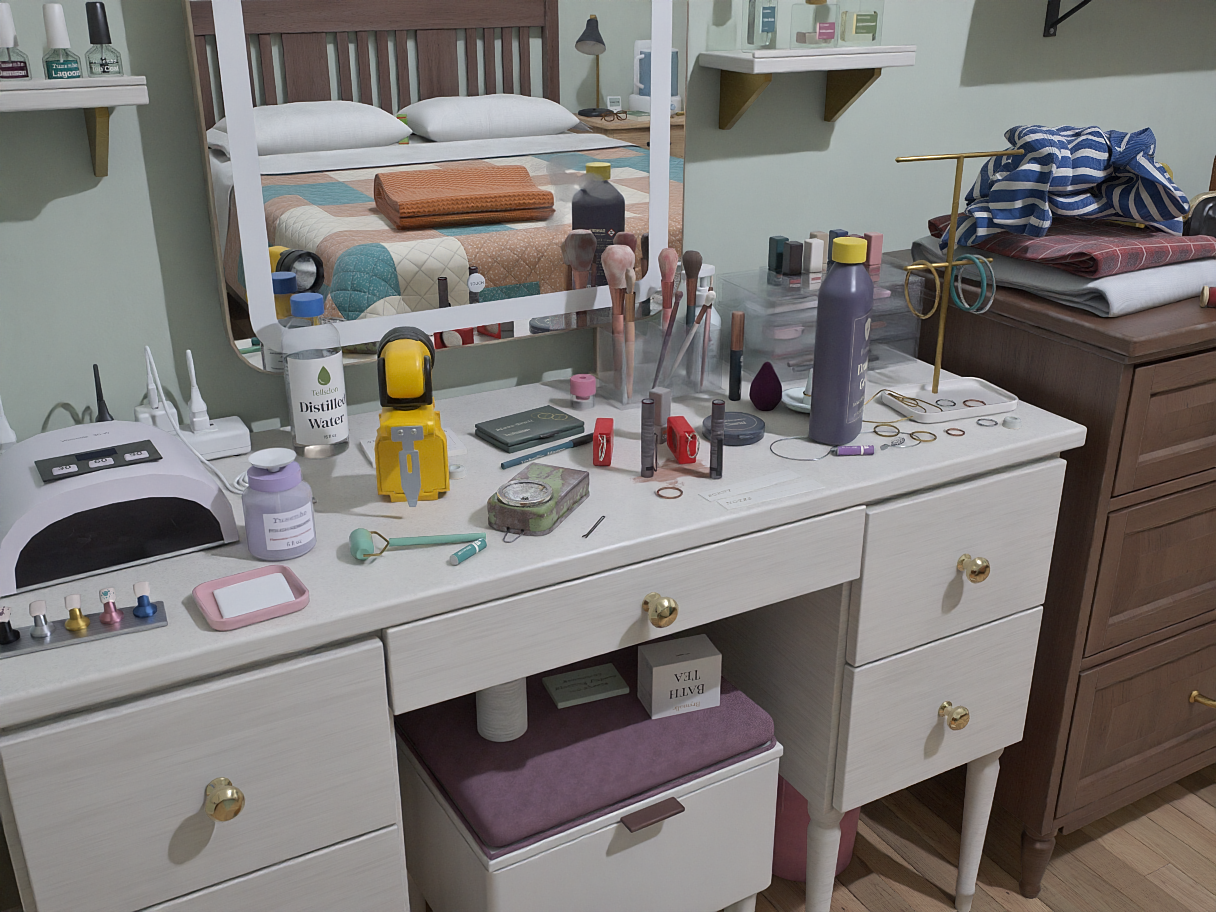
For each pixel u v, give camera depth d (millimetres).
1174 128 2026
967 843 1664
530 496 1175
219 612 1003
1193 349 1447
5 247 1219
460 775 1285
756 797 1404
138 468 1062
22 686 906
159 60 1230
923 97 1737
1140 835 1866
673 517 1182
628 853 1320
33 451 1105
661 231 1519
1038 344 1508
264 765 1020
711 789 1357
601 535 1145
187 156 1275
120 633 972
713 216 1629
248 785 1019
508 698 1315
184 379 1354
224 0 1181
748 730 1369
